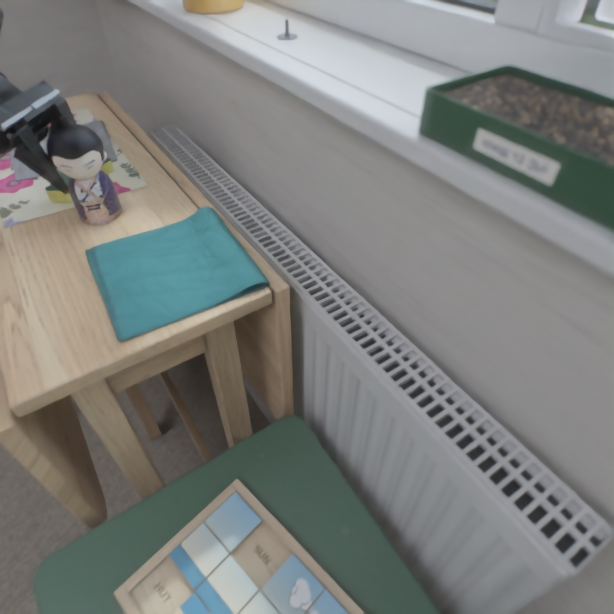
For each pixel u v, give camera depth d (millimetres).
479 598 517
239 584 561
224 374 652
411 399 484
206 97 861
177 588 567
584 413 404
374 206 547
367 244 593
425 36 540
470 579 528
